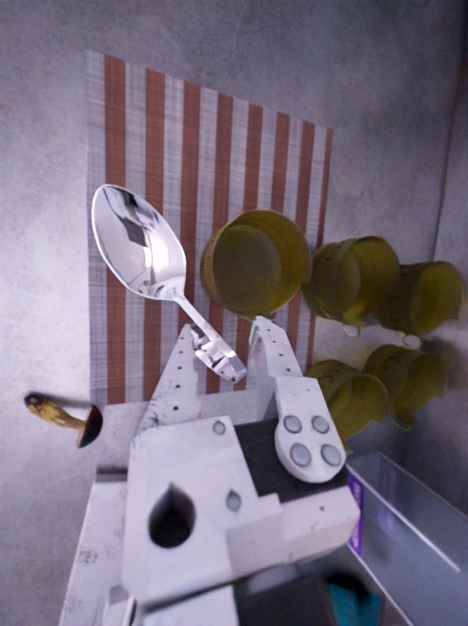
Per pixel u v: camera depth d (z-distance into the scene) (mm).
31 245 207
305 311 308
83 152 212
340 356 339
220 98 242
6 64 189
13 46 189
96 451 246
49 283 215
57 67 199
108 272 228
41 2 191
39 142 201
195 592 57
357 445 373
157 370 254
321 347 326
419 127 336
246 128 254
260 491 75
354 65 290
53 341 221
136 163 224
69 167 210
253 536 66
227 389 284
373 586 430
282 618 58
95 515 239
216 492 70
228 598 56
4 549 229
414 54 318
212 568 58
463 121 343
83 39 202
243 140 255
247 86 251
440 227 367
